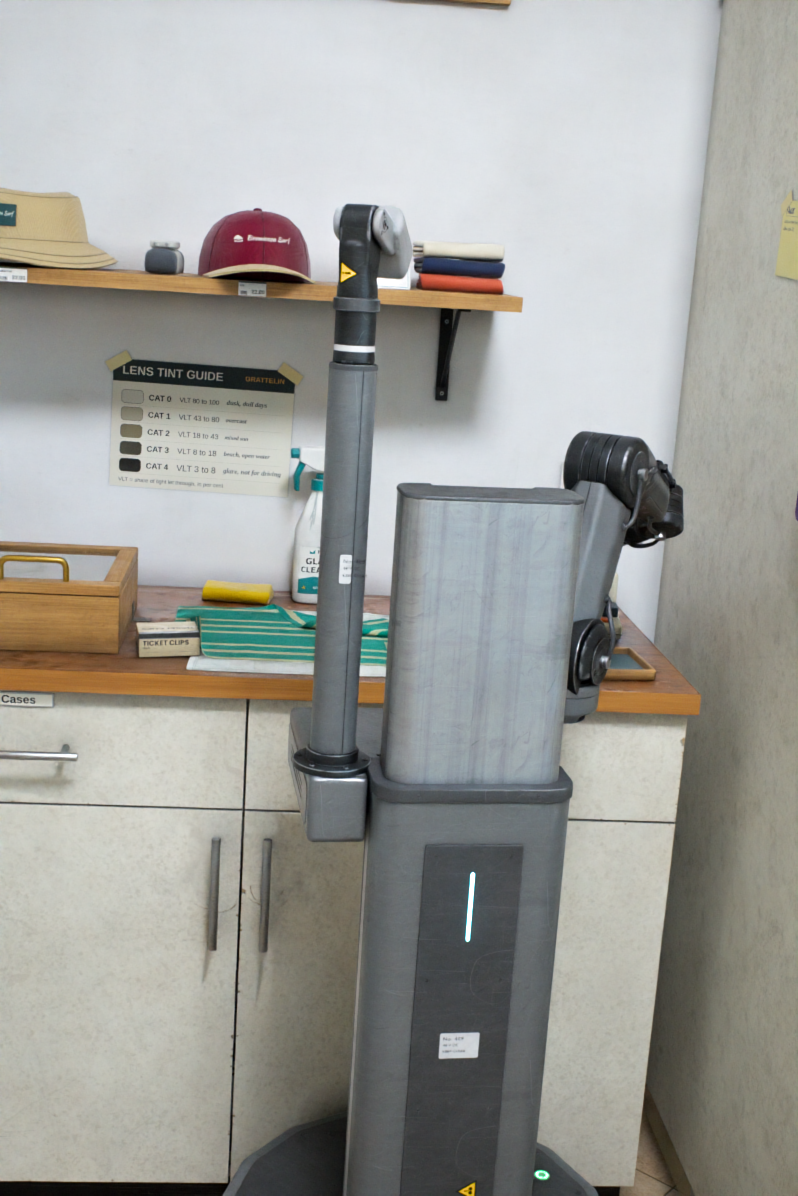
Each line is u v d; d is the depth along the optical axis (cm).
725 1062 204.8
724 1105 204.5
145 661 199.1
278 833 202.3
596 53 228.4
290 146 228.5
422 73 227.2
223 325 234.4
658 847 207.0
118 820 200.2
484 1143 168.6
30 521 239.8
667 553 246.0
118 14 222.0
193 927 204.9
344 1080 212.4
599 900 208.3
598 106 230.3
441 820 158.0
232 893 204.0
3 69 222.8
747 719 201.7
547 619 155.8
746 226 211.3
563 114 230.2
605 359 240.1
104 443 237.6
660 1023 238.2
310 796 160.1
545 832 160.3
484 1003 164.1
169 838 201.4
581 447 176.8
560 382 240.5
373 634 217.9
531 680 157.2
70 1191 220.4
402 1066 164.7
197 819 201.0
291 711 183.1
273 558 244.2
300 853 203.3
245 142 227.8
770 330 199.0
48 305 231.7
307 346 236.1
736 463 211.2
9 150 225.6
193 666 197.7
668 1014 233.9
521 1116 168.8
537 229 234.3
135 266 231.2
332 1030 210.3
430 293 209.0
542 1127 216.7
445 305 209.5
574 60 228.4
